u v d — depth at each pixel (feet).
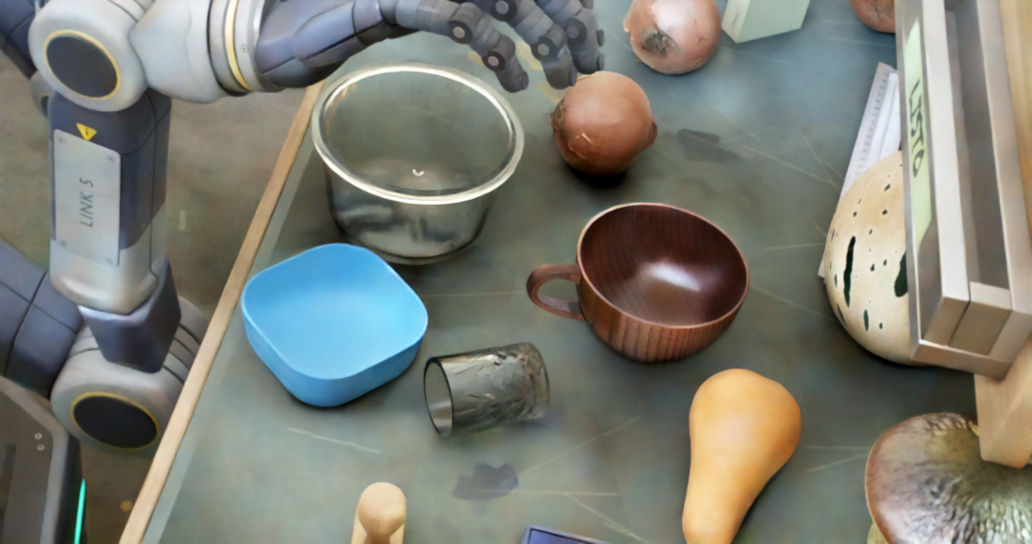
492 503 2.951
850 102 4.046
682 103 3.929
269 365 3.009
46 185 7.338
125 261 2.976
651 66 3.949
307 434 2.997
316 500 2.891
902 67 2.655
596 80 3.541
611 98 3.504
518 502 2.962
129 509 6.137
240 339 3.140
